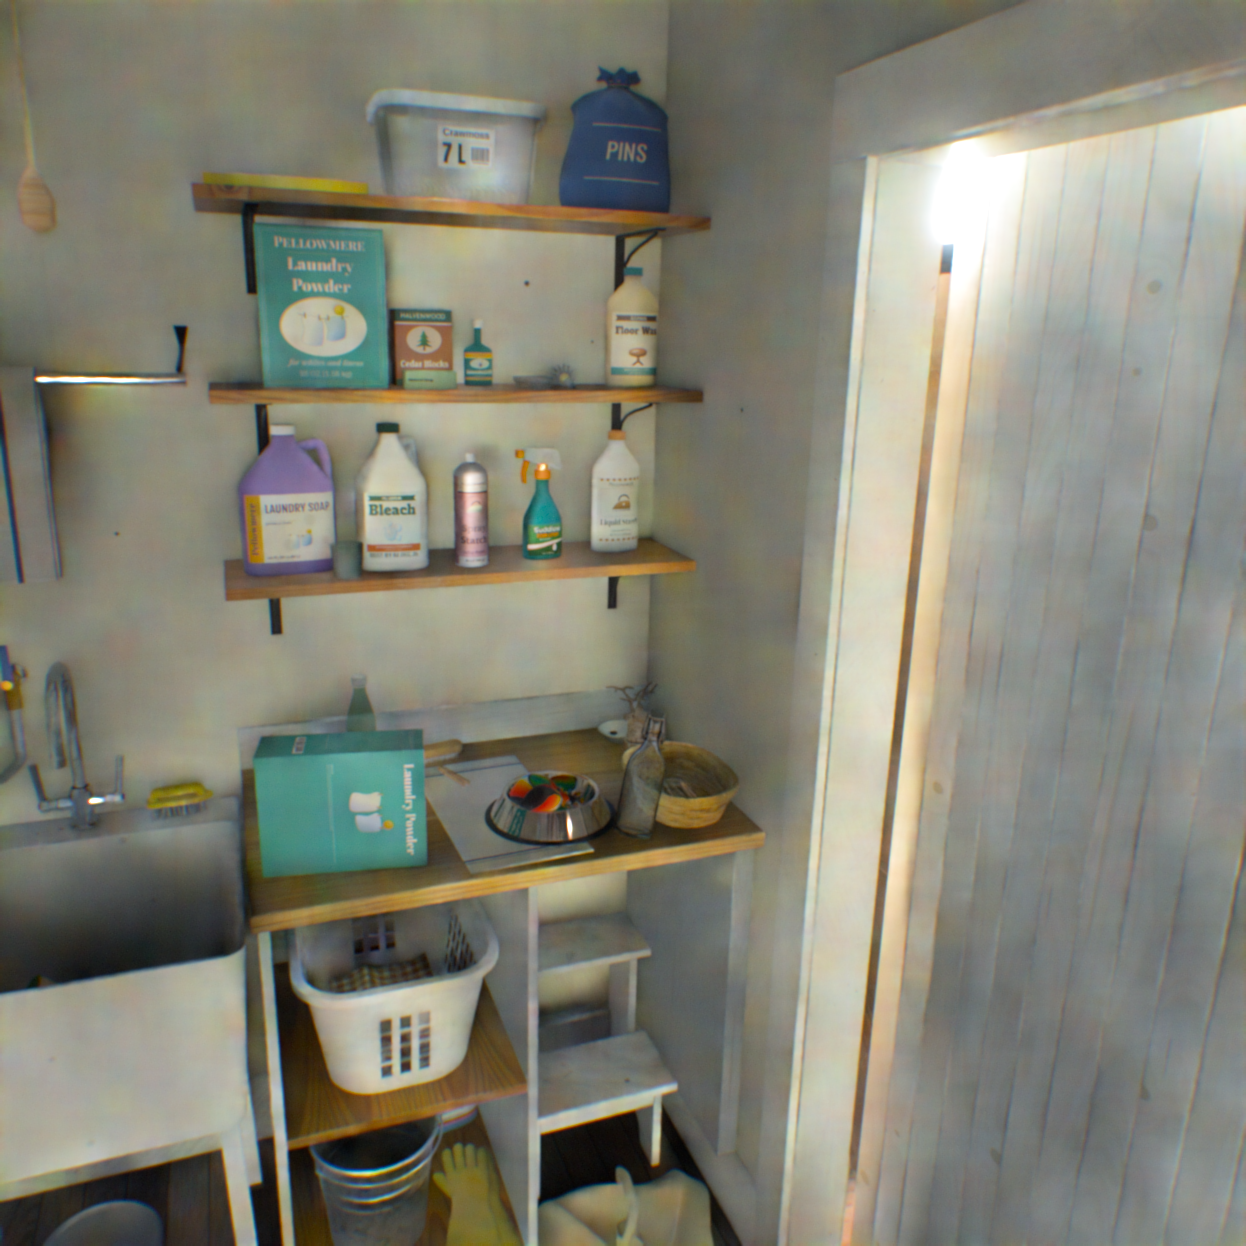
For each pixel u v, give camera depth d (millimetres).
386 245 1970
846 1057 1883
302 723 2134
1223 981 1214
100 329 1837
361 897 1658
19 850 1906
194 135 1811
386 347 1850
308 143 1877
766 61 1708
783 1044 1875
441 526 2151
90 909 1972
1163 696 1264
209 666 2058
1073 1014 1445
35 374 1554
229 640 2058
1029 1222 1564
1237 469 1148
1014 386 1460
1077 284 1340
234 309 1906
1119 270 1277
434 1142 2285
